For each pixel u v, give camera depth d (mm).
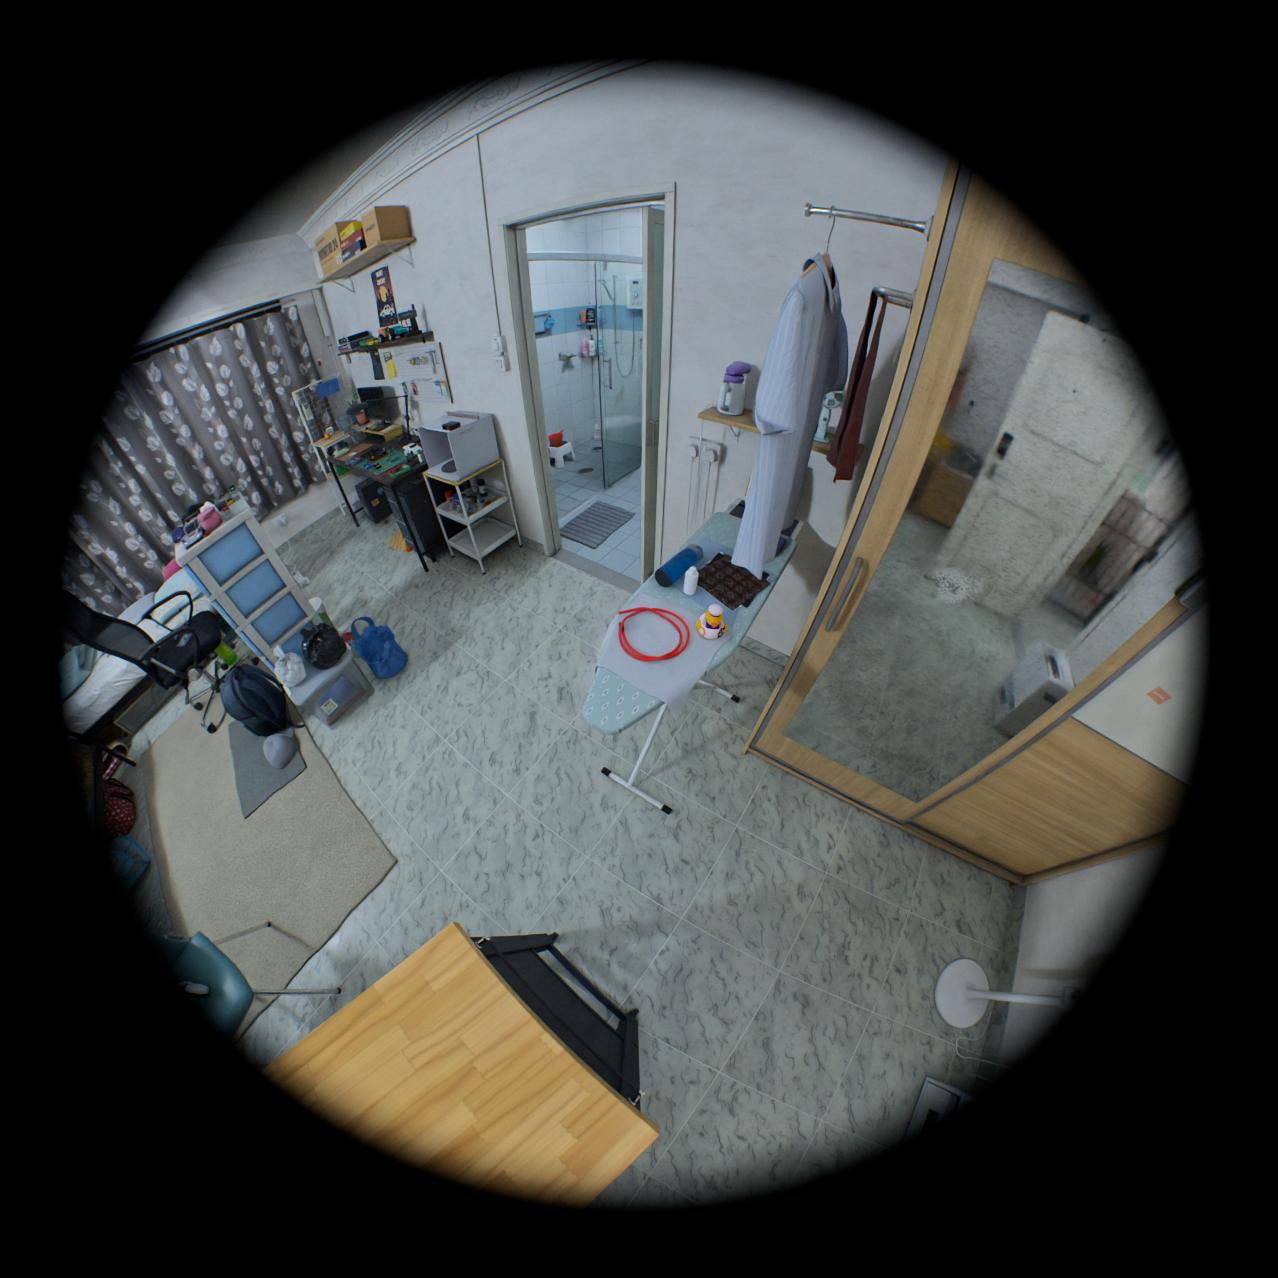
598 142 764
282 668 1466
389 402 2566
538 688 1959
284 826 1356
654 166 774
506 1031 422
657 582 1166
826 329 633
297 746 1642
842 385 821
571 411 3673
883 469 672
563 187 938
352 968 1009
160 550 1839
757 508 769
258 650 1439
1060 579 532
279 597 1463
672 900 1303
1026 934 908
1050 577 546
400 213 1217
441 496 2448
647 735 1788
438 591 2456
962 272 352
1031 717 733
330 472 2905
